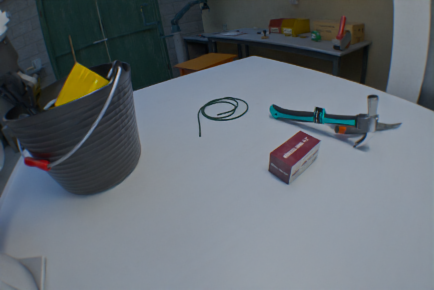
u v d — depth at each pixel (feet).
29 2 6.601
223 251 0.747
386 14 2.720
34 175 1.380
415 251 0.322
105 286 0.572
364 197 0.766
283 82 2.461
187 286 0.595
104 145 1.085
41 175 1.382
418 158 0.776
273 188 1.048
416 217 0.469
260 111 1.903
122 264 0.702
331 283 0.442
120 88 1.147
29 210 0.980
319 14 4.471
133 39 9.897
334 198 0.847
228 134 1.652
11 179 1.317
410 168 0.754
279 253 0.671
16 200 1.053
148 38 10.251
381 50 3.149
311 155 1.085
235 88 2.539
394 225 0.521
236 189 1.104
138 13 9.561
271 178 1.123
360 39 3.258
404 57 1.463
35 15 7.003
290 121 1.644
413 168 0.739
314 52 3.255
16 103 0.831
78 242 0.802
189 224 0.924
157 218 0.981
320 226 0.729
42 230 0.836
